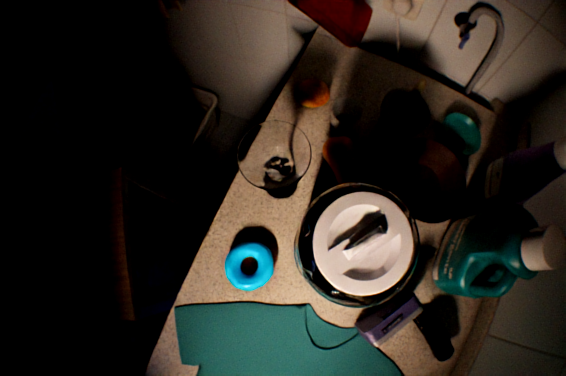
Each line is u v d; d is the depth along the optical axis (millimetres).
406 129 476
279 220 556
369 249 289
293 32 772
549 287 305
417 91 463
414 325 485
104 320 528
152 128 1493
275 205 564
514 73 478
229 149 1600
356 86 612
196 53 1124
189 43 1062
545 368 226
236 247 518
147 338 1384
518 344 318
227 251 550
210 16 840
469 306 479
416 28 548
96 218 585
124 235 571
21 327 1437
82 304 540
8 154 1815
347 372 471
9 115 1934
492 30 422
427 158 546
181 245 1240
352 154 520
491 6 371
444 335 429
